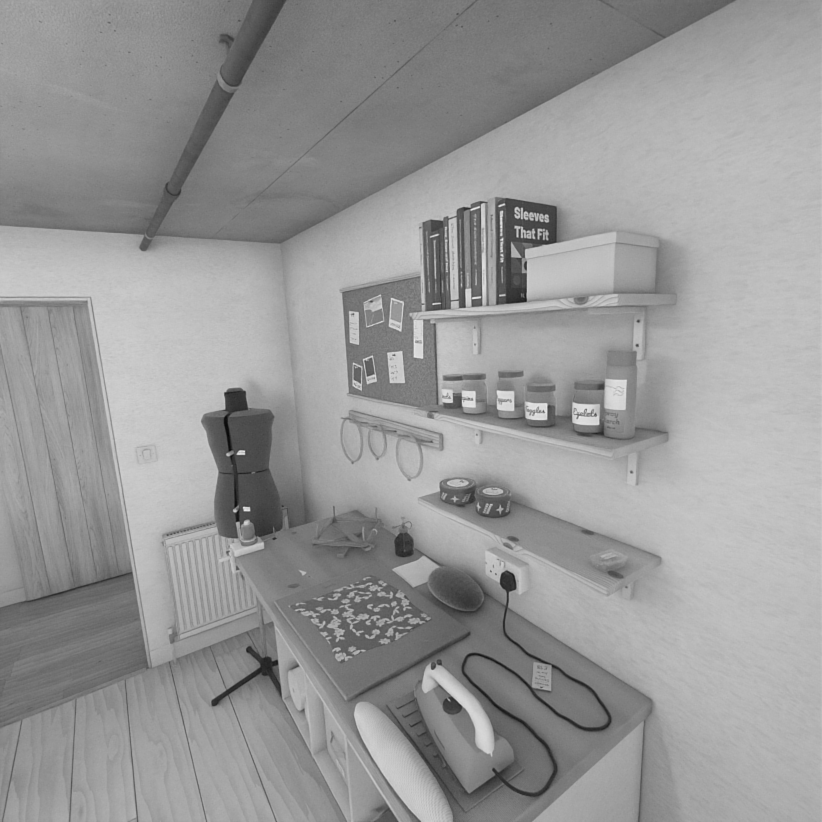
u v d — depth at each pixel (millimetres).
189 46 827
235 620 2793
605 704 1070
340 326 2167
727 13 782
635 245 861
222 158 1353
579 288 891
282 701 2285
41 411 3167
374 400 1960
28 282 2068
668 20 814
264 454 2182
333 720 1749
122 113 1060
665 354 946
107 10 728
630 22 815
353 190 1718
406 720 1046
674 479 966
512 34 834
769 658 865
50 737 2136
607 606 1148
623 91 943
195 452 2551
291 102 1044
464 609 1419
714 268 851
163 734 2125
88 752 2049
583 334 1098
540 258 953
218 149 1287
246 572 1741
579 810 981
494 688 1132
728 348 850
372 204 1789
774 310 785
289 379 2797
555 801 923
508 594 1370
